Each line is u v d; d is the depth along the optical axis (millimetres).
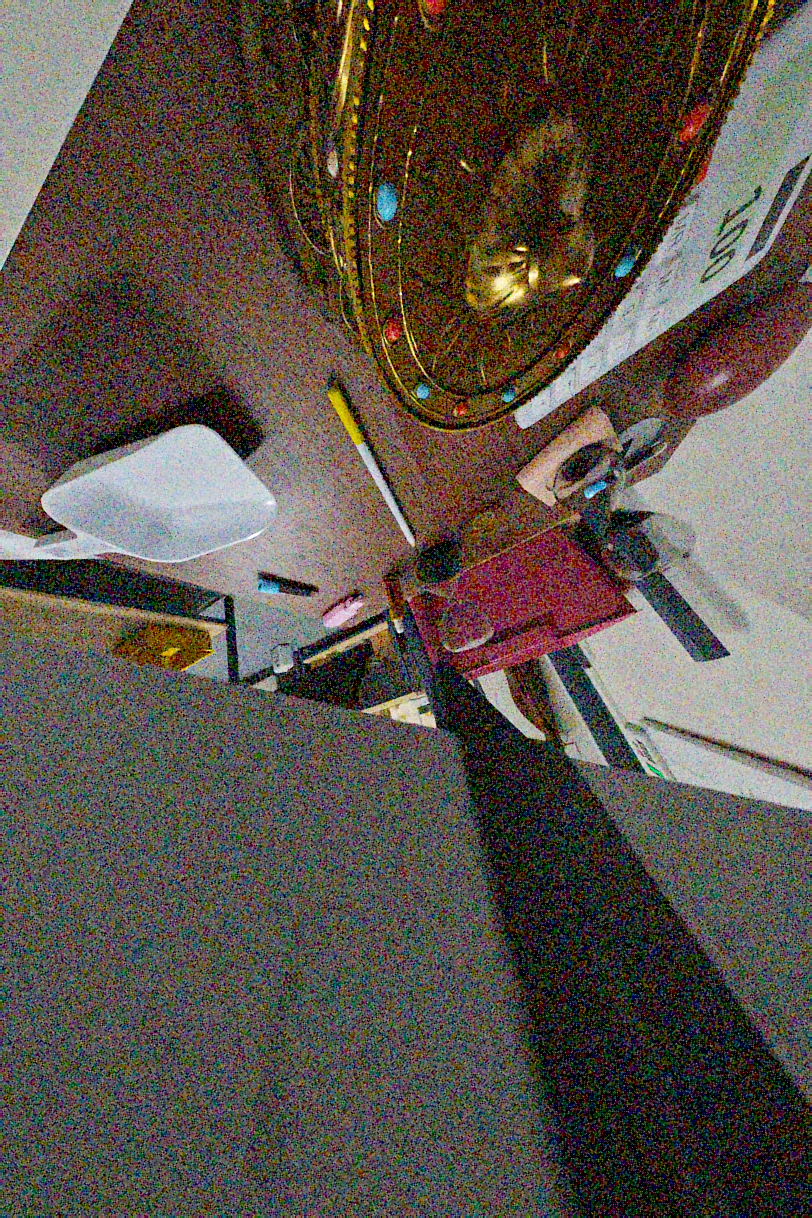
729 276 154
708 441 294
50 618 968
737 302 187
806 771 371
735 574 335
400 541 326
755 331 173
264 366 142
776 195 128
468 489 278
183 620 1243
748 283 178
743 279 175
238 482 169
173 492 177
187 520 204
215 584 293
